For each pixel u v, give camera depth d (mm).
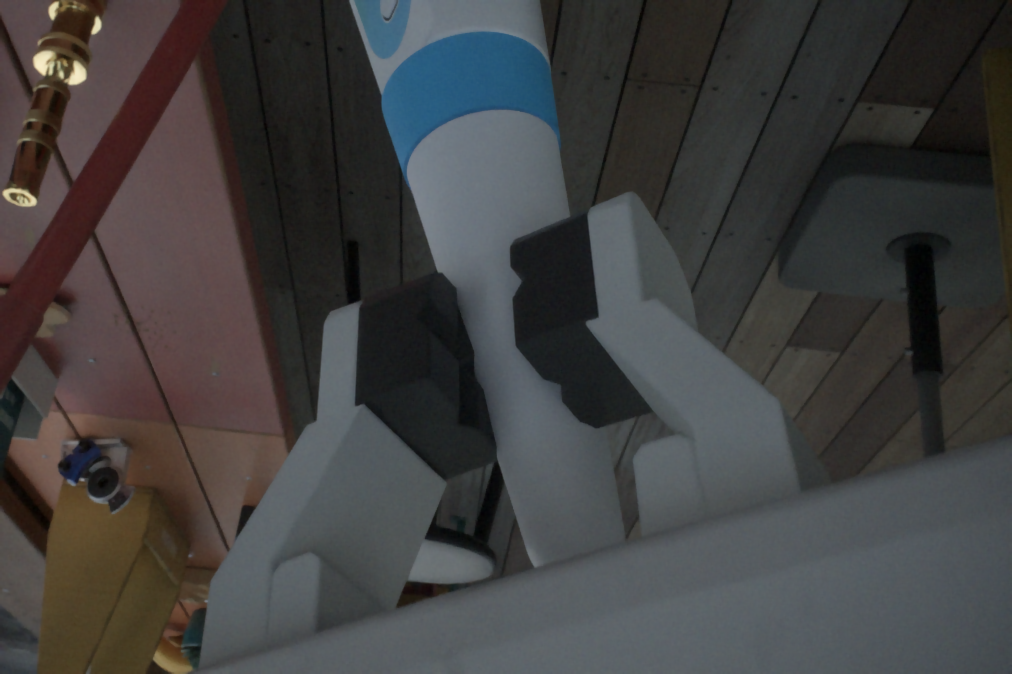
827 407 3512
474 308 149
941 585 85
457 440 143
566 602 99
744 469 106
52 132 767
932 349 2472
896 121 2378
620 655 94
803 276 2756
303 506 131
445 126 159
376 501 139
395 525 142
